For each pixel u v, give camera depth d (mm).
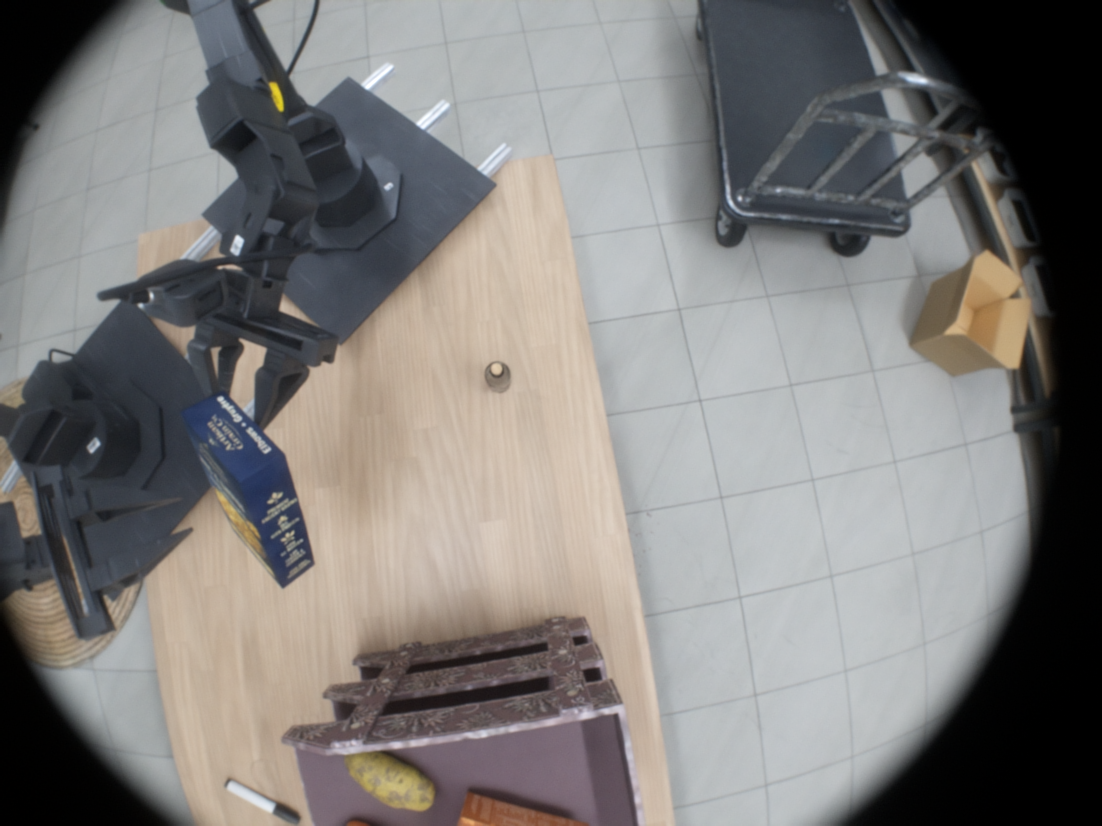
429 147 821
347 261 788
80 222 1821
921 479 1545
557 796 456
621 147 1792
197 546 740
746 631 1484
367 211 789
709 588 1512
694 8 1912
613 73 1854
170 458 739
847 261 1690
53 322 1745
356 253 790
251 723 690
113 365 770
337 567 730
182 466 737
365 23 1940
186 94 1912
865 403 1598
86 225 1817
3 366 1722
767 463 1575
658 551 1538
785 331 1651
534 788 458
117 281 1764
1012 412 1562
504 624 709
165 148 1865
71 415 624
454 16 1931
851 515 1535
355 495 748
